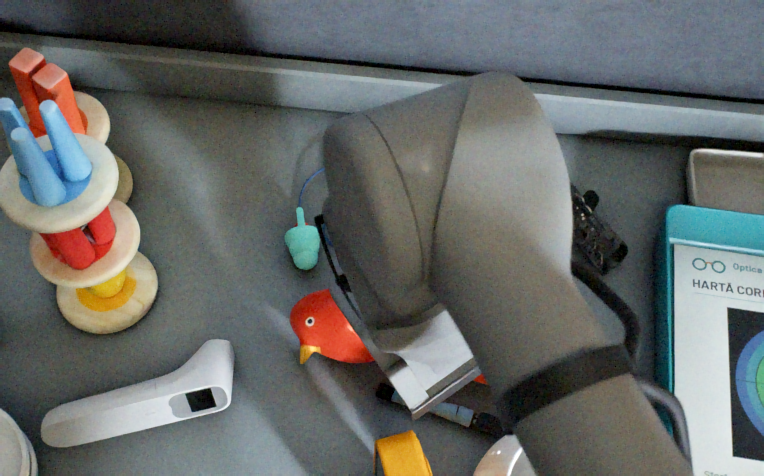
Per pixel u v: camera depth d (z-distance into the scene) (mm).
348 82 818
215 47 833
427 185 298
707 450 685
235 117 852
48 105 566
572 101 807
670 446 262
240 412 700
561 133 848
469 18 769
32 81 686
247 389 710
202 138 838
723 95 812
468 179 298
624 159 833
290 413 700
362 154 298
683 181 821
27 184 613
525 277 287
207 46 833
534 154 304
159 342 730
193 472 675
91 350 725
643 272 771
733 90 805
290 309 747
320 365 722
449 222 295
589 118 822
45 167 579
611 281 766
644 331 742
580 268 343
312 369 720
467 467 680
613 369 268
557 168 305
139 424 684
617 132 834
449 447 688
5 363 718
